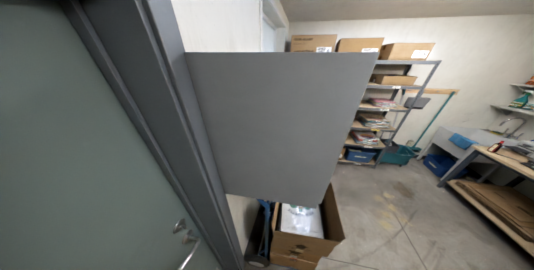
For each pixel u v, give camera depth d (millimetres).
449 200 1840
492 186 1773
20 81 230
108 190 362
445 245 1385
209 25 429
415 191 1964
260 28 844
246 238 1242
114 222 385
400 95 2121
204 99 392
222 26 492
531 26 1530
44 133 259
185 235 671
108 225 372
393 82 1676
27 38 231
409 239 1428
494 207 1519
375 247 1364
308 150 424
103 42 291
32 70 239
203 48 418
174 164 487
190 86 367
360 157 2336
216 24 460
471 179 2141
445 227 1537
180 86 337
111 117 348
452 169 2002
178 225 609
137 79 326
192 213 660
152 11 257
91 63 303
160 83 320
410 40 1766
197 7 376
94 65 308
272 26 1484
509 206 1511
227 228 745
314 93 329
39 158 257
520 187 1764
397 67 1940
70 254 312
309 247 887
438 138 2236
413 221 1591
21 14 224
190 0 352
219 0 458
